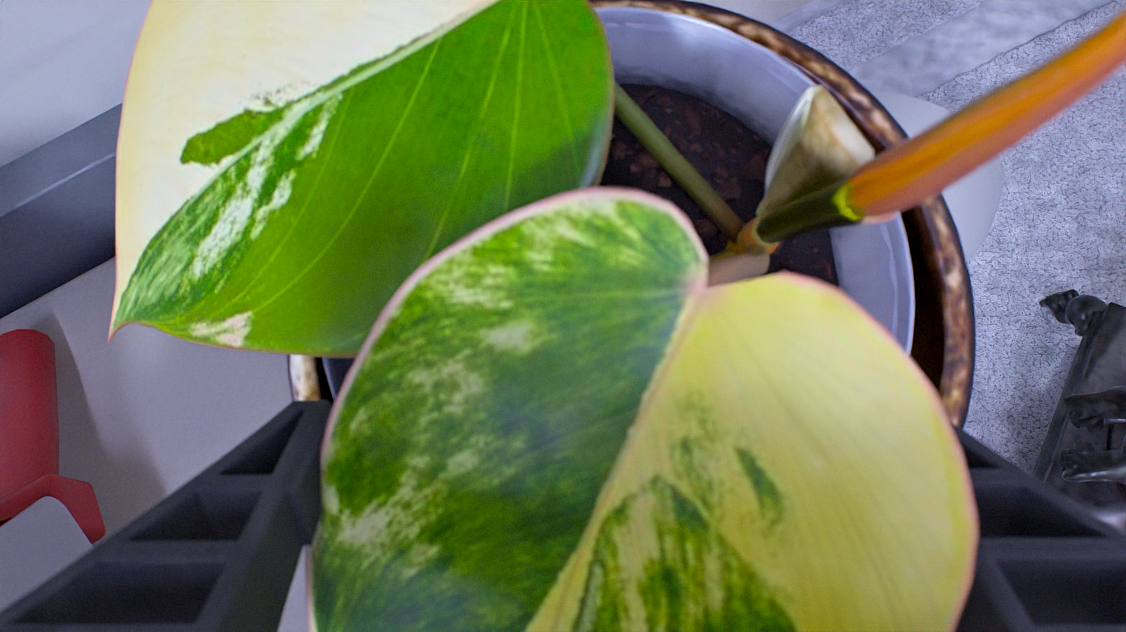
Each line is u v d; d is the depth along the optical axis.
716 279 0.076
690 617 0.074
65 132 0.459
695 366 0.073
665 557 0.074
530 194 0.098
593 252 0.076
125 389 0.445
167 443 0.430
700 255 0.073
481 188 0.101
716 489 0.072
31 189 0.426
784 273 0.071
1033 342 0.381
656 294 0.074
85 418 0.442
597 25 0.096
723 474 0.072
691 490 0.073
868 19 0.456
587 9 0.097
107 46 0.429
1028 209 0.404
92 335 0.460
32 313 0.471
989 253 0.399
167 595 0.077
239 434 0.426
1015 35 0.439
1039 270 0.393
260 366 0.438
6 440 0.387
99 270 0.475
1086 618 0.075
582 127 0.096
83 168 0.427
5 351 0.426
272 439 0.091
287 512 0.082
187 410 0.435
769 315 0.071
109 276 0.472
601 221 0.075
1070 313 0.363
